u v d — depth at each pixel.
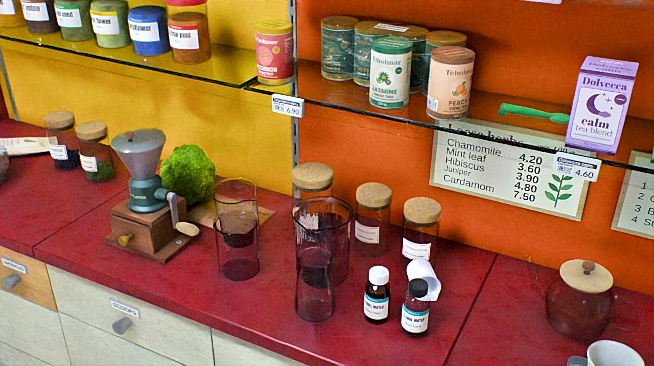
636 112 1.124
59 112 1.665
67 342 1.542
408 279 1.300
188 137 1.660
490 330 1.172
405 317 1.139
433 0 1.203
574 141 1.010
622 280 1.274
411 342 1.143
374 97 1.148
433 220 1.253
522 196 1.285
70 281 1.416
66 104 1.826
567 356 1.118
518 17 1.145
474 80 1.234
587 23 1.097
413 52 1.171
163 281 1.289
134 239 1.349
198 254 1.369
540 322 1.192
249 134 1.559
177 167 1.470
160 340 1.355
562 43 1.130
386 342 1.143
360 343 1.140
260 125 1.530
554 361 1.107
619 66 0.965
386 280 1.145
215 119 1.589
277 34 1.194
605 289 1.108
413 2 1.222
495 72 1.208
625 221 1.210
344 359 1.106
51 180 1.644
